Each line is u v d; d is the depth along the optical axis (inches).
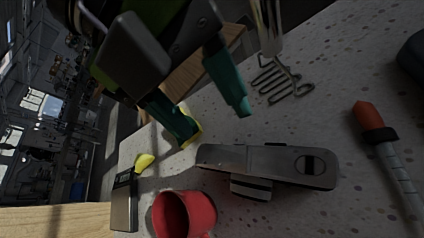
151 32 2.81
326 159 4.10
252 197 6.06
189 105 13.60
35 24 266.92
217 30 2.56
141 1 2.43
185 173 11.82
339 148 5.75
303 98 7.15
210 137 10.91
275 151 5.07
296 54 7.86
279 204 6.82
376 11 5.64
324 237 5.42
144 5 2.47
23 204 245.08
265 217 7.10
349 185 5.28
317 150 4.29
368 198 4.82
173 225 9.21
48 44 310.01
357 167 5.23
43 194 254.79
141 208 14.97
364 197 4.91
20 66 271.36
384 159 4.75
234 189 6.70
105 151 124.79
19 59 257.64
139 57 2.55
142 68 2.71
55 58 229.80
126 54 2.55
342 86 6.11
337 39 6.58
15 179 231.92
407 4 4.90
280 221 6.62
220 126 10.50
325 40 6.95
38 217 16.82
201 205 7.89
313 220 5.80
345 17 6.48
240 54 47.35
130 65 2.72
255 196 5.94
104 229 21.99
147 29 2.71
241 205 8.09
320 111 6.52
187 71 21.05
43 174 185.27
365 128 5.08
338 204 5.37
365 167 5.07
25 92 313.27
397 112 4.73
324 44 6.95
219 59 3.26
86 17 2.45
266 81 8.80
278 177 4.86
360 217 4.85
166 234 8.15
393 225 4.23
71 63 259.71
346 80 6.04
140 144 18.64
